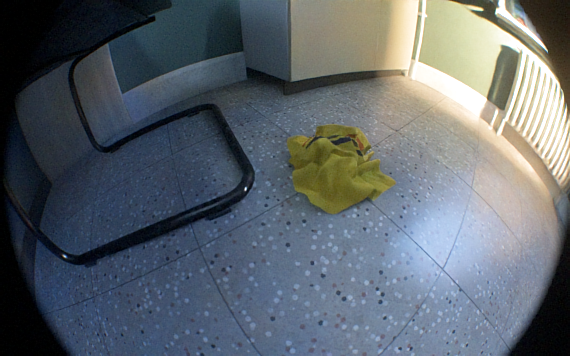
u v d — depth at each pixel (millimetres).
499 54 370
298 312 197
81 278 156
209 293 211
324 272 238
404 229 276
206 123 544
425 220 283
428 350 115
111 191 340
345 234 280
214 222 298
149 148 466
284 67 579
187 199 332
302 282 228
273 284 227
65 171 405
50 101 209
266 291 219
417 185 347
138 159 430
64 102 285
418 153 427
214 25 600
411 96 766
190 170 391
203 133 502
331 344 160
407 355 122
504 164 398
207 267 241
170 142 480
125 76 486
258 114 567
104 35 205
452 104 799
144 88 574
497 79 485
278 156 419
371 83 848
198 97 729
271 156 419
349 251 259
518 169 372
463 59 663
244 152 395
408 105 669
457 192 323
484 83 600
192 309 189
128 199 325
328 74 663
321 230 287
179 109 653
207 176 377
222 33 648
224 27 632
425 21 740
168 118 546
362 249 259
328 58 612
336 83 789
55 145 313
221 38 662
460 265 202
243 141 464
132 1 130
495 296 119
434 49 823
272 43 563
